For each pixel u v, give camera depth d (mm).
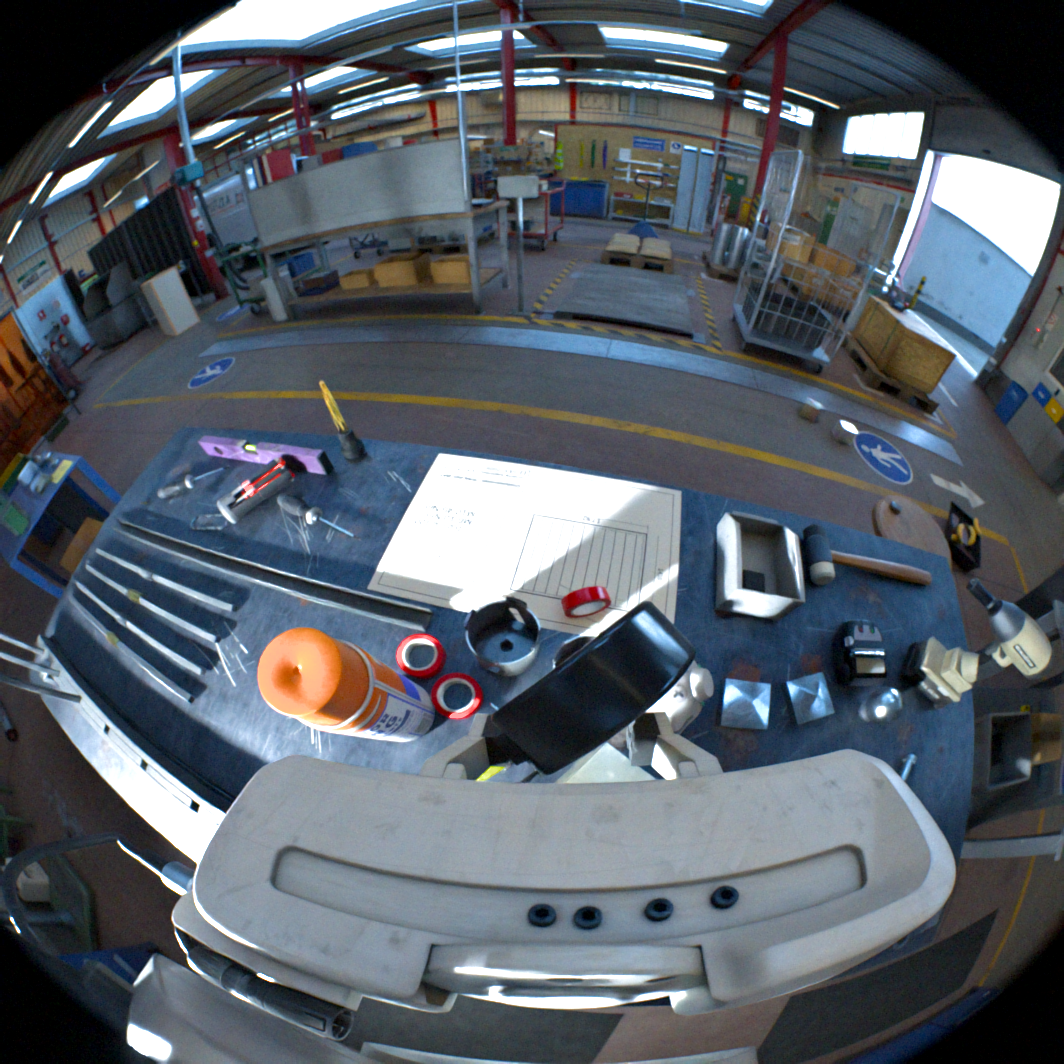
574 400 2002
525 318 2614
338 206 1857
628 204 5514
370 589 539
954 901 463
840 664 449
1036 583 1312
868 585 535
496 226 5087
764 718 417
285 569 559
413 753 419
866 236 5029
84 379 3427
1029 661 233
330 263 4282
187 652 473
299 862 66
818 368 2304
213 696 439
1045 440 1800
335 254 4675
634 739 130
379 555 573
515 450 1784
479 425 1889
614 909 58
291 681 232
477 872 69
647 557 568
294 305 2930
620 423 1897
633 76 4531
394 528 600
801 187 6943
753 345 2518
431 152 1481
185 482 648
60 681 360
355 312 2882
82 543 1085
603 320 2610
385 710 299
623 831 80
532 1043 444
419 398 2035
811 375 2328
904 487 1719
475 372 2171
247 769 387
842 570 552
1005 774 604
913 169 2316
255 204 1743
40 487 694
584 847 76
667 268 3434
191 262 3439
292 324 2886
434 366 2228
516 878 67
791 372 2320
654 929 51
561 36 2852
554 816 87
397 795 93
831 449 1856
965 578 1372
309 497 640
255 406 2114
